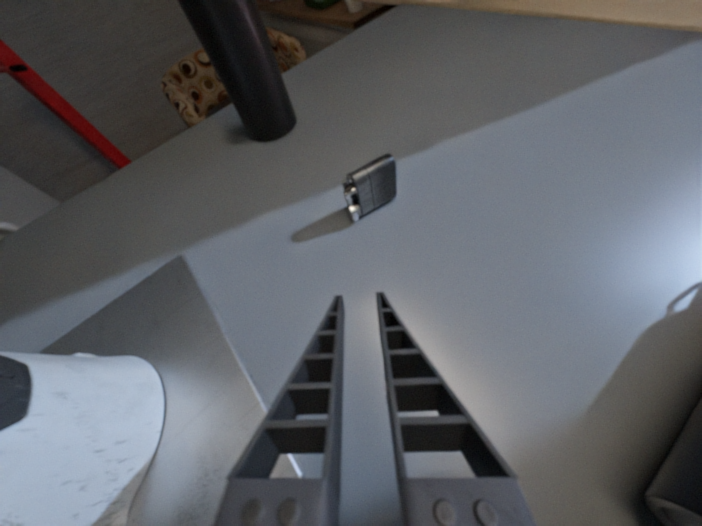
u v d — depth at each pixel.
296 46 1.189
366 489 0.175
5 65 0.964
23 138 1.413
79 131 1.195
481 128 0.340
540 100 0.345
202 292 0.275
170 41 1.534
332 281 0.265
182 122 1.817
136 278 0.324
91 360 0.211
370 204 0.287
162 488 0.187
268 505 0.056
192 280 0.285
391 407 0.071
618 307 0.201
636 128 0.288
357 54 0.534
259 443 0.070
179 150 0.473
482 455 0.063
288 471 0.178
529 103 0.347
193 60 1.302
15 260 0.396
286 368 0.228
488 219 0.266
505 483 0.054
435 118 0.370
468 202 0.282
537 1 0.548
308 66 0.552
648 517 0.145
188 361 0.236
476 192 0.287
